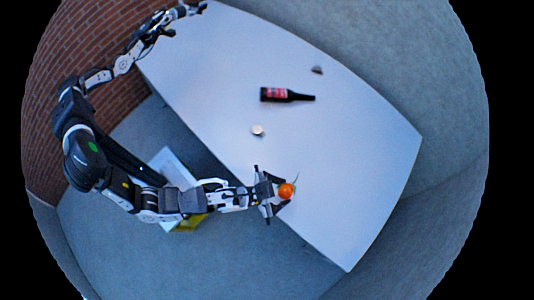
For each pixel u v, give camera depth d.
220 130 0.781
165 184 0.915
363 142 0.745
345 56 0.956
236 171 0.713
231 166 0.721
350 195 0.659
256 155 0.736
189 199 0.449
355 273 0.983
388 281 0.595
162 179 0.853
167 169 1.002
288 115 0.803
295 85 0.866
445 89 0.516
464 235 0.224
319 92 0.850
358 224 0.609
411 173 1.016
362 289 0.735
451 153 0.624
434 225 0.585
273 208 0.547
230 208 0.479
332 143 0.748
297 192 0.675
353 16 0.726
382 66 0.795
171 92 0.871
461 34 0.233
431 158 0.795
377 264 0.849
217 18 1.126
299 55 0.950
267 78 0.885
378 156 0.717
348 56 0.939
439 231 0.500
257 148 0.747
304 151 0.738
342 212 0.635
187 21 1.137
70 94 0.296
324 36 0.970
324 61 0.934
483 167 0.284
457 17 0.174
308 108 0.815
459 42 0.284
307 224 0.625
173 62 0.959
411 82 0.693
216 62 0.939
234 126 0.787
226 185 0.497
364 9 0.646
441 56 0.445
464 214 0.338
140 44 0.515
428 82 0.597
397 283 0.509
